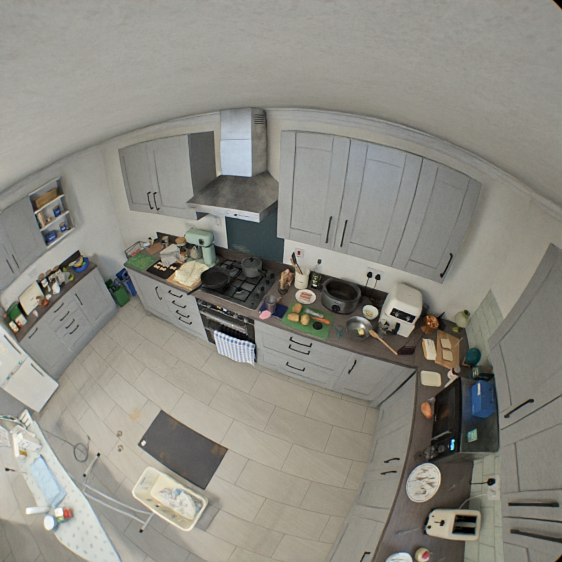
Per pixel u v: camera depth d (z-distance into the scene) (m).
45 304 1.574
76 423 1.424
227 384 2.143
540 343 0.410
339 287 1.825
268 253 2.062
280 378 2.220
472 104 0.159
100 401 1.740
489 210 0.975
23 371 1.152
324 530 0.953
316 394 2.075
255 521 1.053
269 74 0.324
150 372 2.152
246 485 1.344
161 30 0.085
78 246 2.292
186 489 1.083
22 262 1.291
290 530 0.978
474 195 0.794
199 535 0.866
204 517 1.032
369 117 1.000
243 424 1.818
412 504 0.576
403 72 0.171
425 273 1.214
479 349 1.205
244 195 1.364
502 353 0.688
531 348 0.463
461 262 1.309
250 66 0.262
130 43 0.088
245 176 1.416
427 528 0.404
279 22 0.101
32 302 1.500
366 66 0.196
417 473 0.726
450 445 0.663
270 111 1.243
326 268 1.908
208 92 0.493
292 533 0.952
